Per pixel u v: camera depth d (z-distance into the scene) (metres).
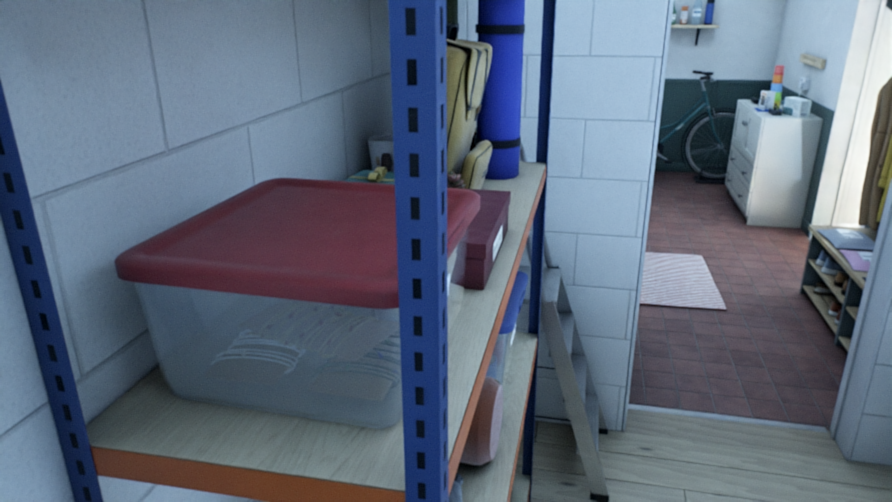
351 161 1.630
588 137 2.463
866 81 4.702
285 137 1.269
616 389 2.813
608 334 2.730
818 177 5.070
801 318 3.885
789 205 5.332
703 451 2.756
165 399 0.845
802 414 2.999
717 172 7.026
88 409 0.807
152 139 0.886
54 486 0.764
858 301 3.472
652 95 2.364
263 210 0.949
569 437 2.842
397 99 0.537
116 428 0.789
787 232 5.287
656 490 2.540
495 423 1.570
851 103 4.779
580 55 2.367
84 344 0.792
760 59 6.567
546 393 2.893
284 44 1.238
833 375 3.309
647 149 2.434
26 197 0.650
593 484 2.470
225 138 1.061
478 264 1.138
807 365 3.394
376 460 0.732
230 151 1.079
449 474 0.730
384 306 0.686
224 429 0.786
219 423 0.797
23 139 0.687
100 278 0.810
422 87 0.529
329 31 1.440
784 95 6.138
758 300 4.114
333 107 1.492
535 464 2.680
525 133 2.507
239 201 0.978
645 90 2.363
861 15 4.576
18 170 0.640
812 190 5.181
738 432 2.875
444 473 0.686
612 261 2.615
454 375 0.895
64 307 0.757
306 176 1.376
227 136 1.067
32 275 0.684
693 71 6.663
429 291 0.593
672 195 6.280
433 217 0.567
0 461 0.690
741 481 2.588
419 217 0.569
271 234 0.853
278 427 0.789
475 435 1.515
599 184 2.517
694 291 4.226
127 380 0.873
